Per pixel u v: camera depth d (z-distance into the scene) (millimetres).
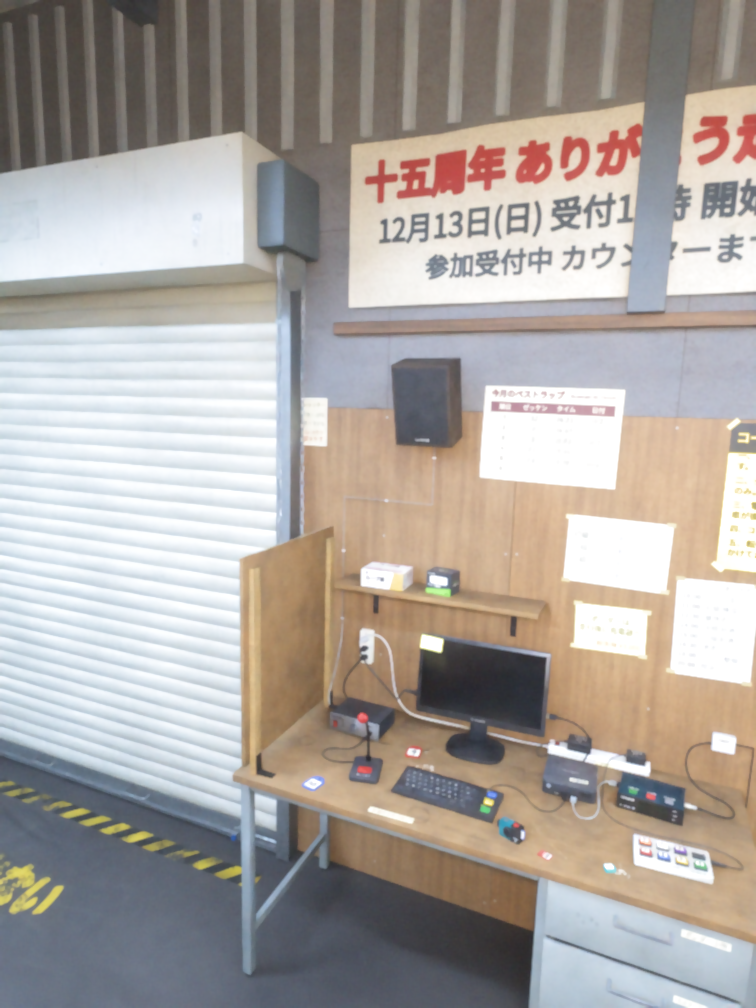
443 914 2293
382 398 2172
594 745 2046
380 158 2043
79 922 2216
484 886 2278
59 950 2102
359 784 1860
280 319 2014
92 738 2930
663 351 1807
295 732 2143
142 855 2549
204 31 2248
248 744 1879
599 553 1952
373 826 1754
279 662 2004
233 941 2155
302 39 2107
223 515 2449
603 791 1857
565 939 1552
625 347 1845
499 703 2035
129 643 2750
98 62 2449
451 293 2007
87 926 2200
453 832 1662
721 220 1692
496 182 1908
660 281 1732
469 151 1928
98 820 2751
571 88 1807
